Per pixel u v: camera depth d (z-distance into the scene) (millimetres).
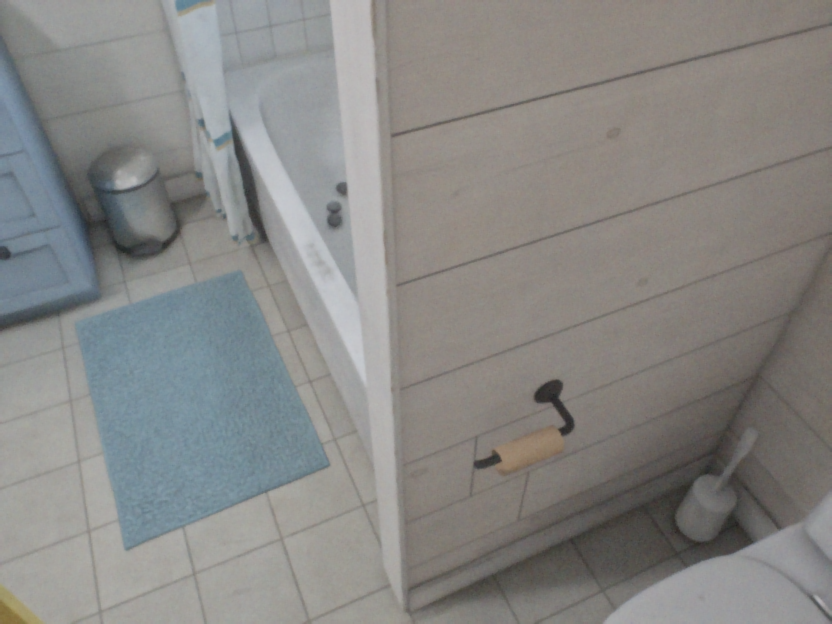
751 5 738
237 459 1774
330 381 1944
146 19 2044
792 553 1187
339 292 1568
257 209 2296
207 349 2016
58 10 1934
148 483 1724
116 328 2067
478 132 701
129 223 2197
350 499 1704
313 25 2256
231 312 2114
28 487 1727
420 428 1043
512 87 680
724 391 1447
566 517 1565
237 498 1699
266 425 1841
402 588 1425
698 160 882
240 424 1841
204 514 1672
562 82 702
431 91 644
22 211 1802
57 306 2116
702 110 820
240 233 2160
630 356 1166
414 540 1308
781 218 1065
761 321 1288
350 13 608
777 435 1468
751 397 1506
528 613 1521
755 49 787
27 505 1695
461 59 634
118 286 2196
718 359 1324
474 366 989
